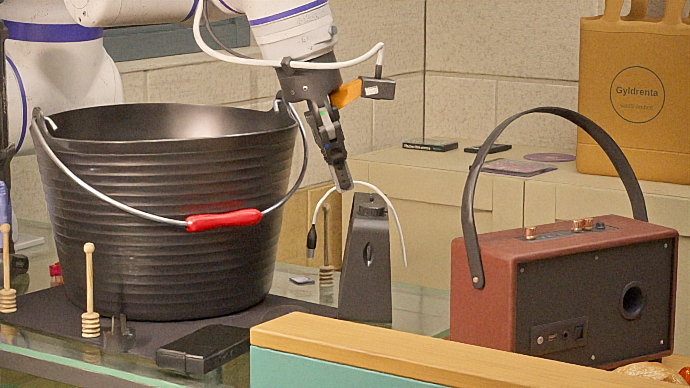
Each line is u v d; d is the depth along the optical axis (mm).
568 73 3357
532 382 1275
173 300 1766
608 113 3022
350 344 1385
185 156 1708
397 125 3502
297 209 3207
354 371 1376
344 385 1385
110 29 2829
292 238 3203
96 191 1708
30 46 2157
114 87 2238
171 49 2954
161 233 1735
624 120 3004
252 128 1984
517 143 3460
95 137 1972
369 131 3405
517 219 3029
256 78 3039
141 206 1722
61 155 1742
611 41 2994
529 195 3004
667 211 2839
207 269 1766
